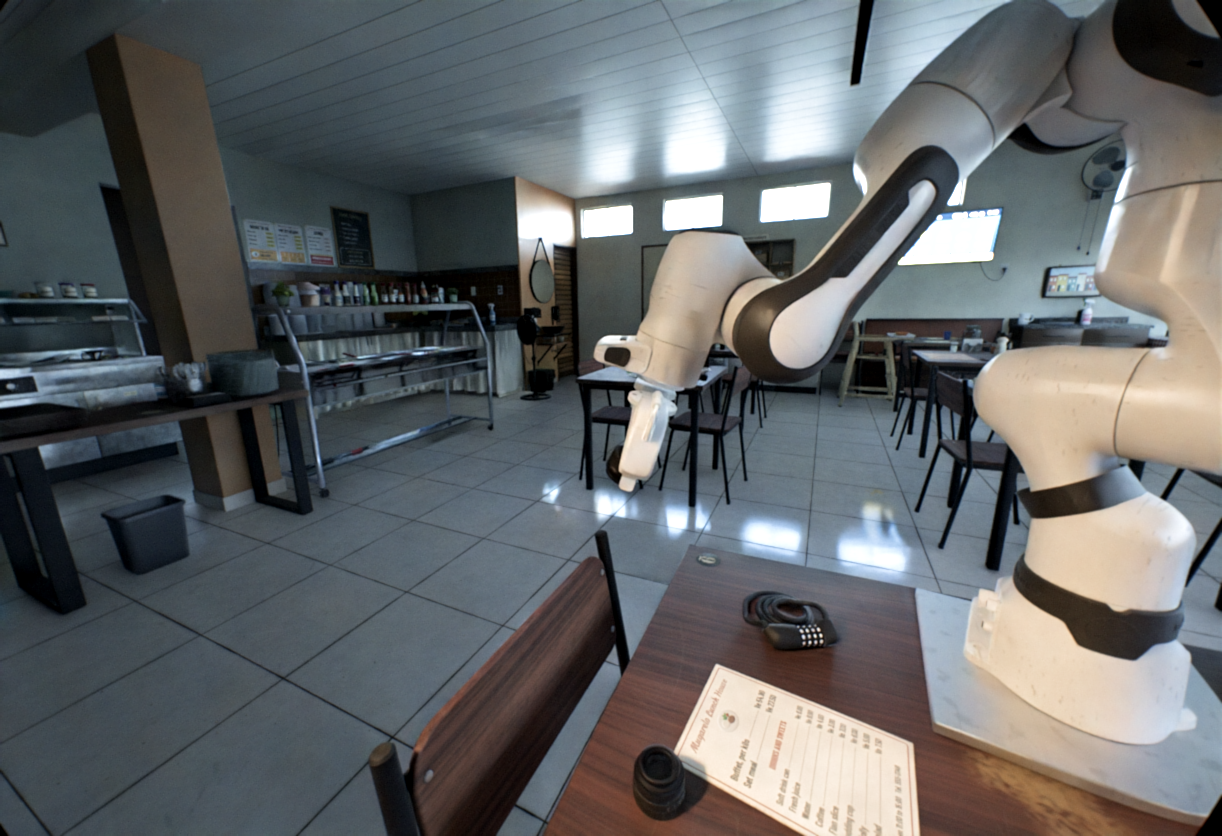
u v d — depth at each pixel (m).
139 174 2.464
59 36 2.512
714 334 0.541
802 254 6.142
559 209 6.983
